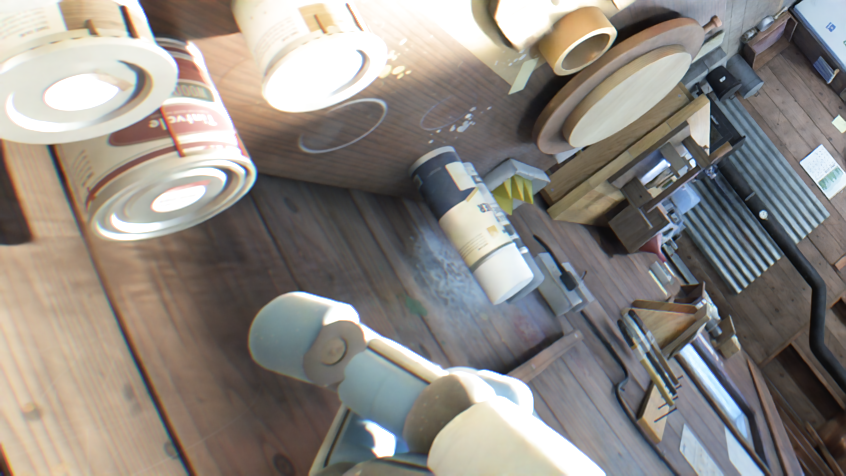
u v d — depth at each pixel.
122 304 0.315
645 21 0.898
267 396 0.374
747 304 5.095
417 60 0.561
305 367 0.109
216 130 0.326
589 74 0.815
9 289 0.258
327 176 0.610
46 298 0.274
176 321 0.344
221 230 0.439
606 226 2.568
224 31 0.367
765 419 2.847
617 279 1.975
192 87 0.329
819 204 5.389
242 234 0.460
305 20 0.346
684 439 1.285
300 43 0.337
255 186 0.519
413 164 0.735
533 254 1.264
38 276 0.277
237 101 0.425
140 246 0.353
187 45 0.348
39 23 0.224
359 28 0.373
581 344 1.129
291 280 0.482
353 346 0.113
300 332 0.112
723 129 4.808
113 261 0.326
